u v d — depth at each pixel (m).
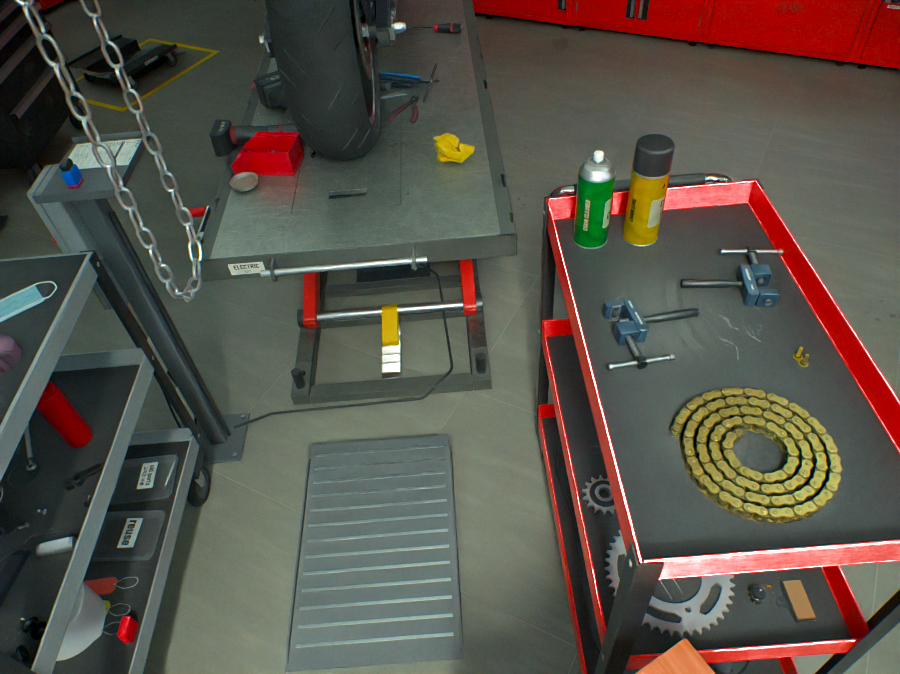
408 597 1.666
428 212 1.676
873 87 3.305
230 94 3.724
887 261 2.445
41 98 3.121
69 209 1.414
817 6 3.319
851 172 2.834
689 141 3.083
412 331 2.363
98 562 1.617
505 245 1.621
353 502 1.860
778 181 2.825
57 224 1.423
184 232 2.860
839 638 1.088
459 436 2.042
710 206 1.339
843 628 1.098
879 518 0.865
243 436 2.087
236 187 1.793
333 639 1.608
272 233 1.660
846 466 0.920
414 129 1.962
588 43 3.863
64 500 1.367
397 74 2.193
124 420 1.447
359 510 1.842
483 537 1.810
